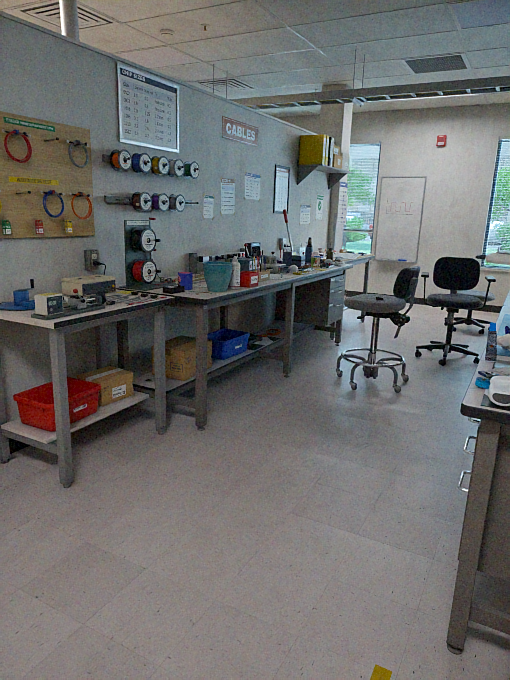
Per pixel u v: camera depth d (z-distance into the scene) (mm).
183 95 3538
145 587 1789
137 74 3121
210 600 1739
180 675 1456
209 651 1538
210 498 2354
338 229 6432
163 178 3483
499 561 1481
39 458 2674
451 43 4449
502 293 7172
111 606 1699
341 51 4764
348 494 2425
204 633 1603
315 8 3785
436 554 2014
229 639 1583
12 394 2682
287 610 1706
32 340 2742
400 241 7677
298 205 5482
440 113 7074
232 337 4157
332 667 1497
